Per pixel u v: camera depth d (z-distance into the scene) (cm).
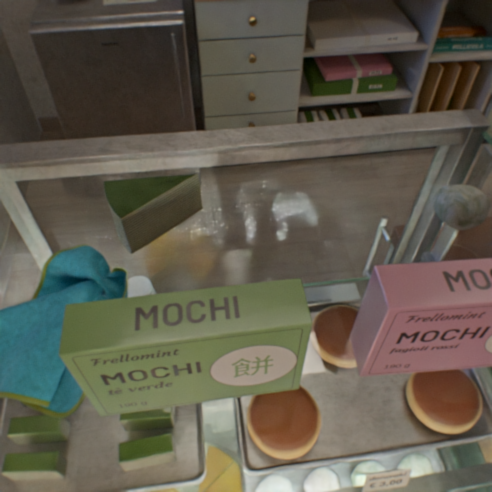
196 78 250.5
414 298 29.5
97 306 28.9
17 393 34.4
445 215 45.4
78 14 169.2
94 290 39.7
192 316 28.5
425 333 31.9
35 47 167.0
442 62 230.7
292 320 28.4
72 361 27.6
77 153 53.5
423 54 209.3
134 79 181.9
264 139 55.7
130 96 187.1
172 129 201.5
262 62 196.0
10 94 221.9
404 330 31.3
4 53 218.2
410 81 224.4
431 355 34.7
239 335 28.1
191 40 234.6
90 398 31.8
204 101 206.1
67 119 191.2
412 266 31.2
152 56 175.9
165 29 168.9
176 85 186.2
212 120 214.1
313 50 200.2
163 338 27.5
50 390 35.0
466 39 211.1
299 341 29.8
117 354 27.7
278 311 28.8
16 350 36.8
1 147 54.0
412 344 33.0
